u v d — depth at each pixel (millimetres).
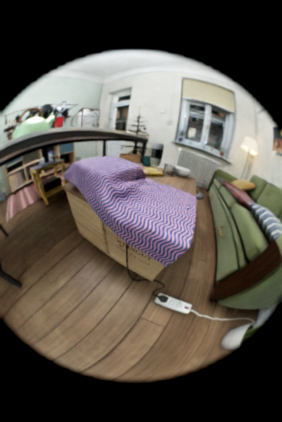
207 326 226
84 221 470
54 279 404
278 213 256
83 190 326
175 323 293
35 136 189
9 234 497
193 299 396
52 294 329
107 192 274
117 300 398
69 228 732
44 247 547
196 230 867
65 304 313
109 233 388
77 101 1228
